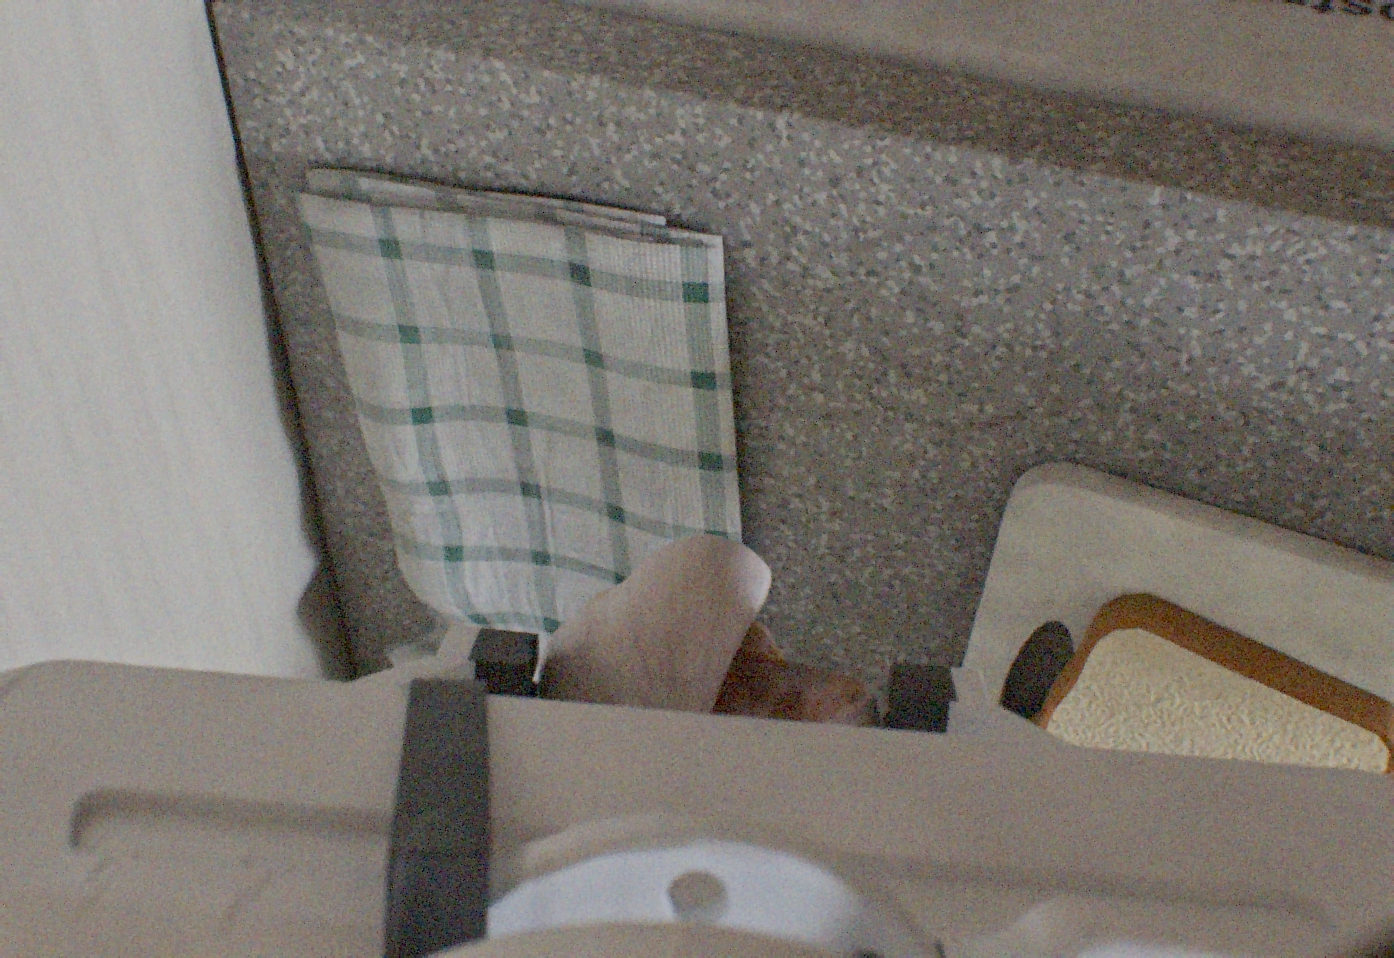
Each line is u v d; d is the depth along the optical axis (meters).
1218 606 0.540
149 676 0.238
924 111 0.498
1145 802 0.224
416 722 0.221
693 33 0.533
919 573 0.596
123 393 0.565
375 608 0.730
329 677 0.753
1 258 0.496
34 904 0.182
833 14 0.544
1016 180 0.484
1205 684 0.545
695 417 0.576
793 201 0.517
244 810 0.208
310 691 0.237
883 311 0.530
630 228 0.538
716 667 0.271
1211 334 0.492
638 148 0.526
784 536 0.610
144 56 0.534
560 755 0.224
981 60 0.527
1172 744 0.568
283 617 0.701
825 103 0.502
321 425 0.666
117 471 0.572
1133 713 0.566
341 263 0.590
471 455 0.628
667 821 0.181
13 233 0.498
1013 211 0.490
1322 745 0.543
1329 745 0.542
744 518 0.611
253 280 0.621
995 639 0.587
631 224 0.538
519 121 0.536
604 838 0.180
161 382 0.583
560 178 0.544
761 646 0.304
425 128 0.552
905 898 0.202
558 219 0.548
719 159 0.517
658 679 0.274
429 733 0.217
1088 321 0.505
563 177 0.544
